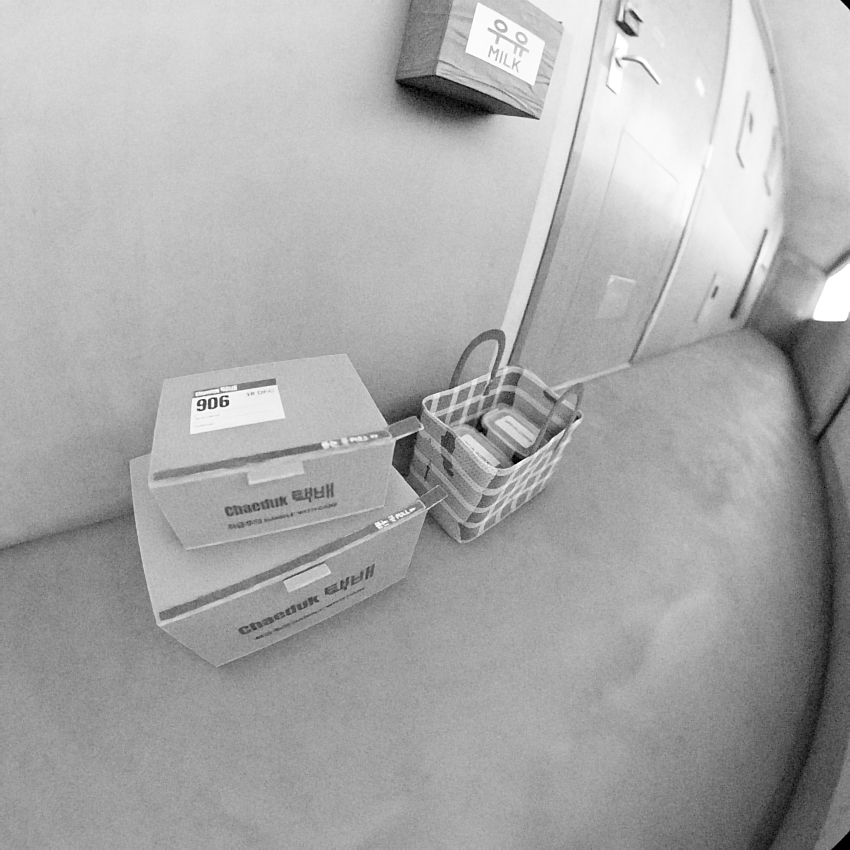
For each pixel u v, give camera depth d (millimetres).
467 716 382
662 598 552
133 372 403
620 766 299
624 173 663
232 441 307
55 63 97
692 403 1294
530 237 657
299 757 304
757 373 2225
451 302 660
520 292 749
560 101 453
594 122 519
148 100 206
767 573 591
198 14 158
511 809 264
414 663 442
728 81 562
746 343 3345
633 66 435
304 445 318
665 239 979
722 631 476
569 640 486
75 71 123
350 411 369
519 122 458
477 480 529
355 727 354
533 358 950
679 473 881
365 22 253
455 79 290
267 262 431
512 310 774
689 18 328
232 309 444
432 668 439
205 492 284
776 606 504
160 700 307
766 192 1565
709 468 928
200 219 341
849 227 1527
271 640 417
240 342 482
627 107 519
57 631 309
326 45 260
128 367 394
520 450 694
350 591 458
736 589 559
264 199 371
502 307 746
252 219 380
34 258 227
